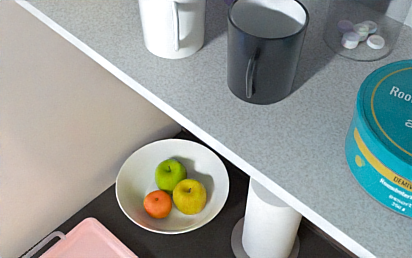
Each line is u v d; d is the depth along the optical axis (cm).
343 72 58.1
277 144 51.0
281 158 49.8
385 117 43.9
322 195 47.0
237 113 53.9
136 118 112.0
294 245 107.9
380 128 43.1
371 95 45.7
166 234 110.5
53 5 66.9
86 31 63.2
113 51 60.6
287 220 91.1
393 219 45.2
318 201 46.5
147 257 106.9
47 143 94.4
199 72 58.2
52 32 80.8
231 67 53.0
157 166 113.3
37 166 95.8
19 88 82.0
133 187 113.5
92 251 107.0
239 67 51.5
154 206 108.1
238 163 50.8
